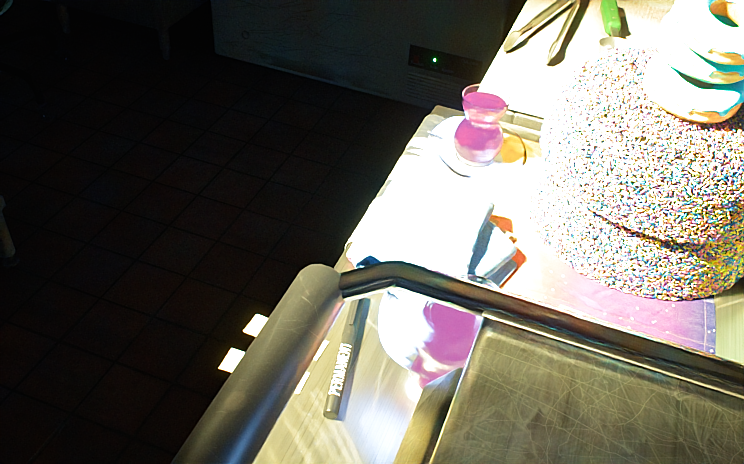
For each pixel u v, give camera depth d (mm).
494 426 335
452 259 689
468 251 706
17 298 1866
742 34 614
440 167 875
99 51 2844
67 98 2578
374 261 710
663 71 679
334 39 2597
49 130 2425
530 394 350
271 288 1960
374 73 2625
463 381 356
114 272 1960
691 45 632
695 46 630
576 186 706
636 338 356
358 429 595
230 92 2690
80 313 1845
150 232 2089
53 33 2924
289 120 2579
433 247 698
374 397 620
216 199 2222
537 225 789
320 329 362
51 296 1880
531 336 378
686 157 653
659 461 327
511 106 975
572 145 706
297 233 2134
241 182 2294
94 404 1648
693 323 713
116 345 1777
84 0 2732
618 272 724
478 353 368
